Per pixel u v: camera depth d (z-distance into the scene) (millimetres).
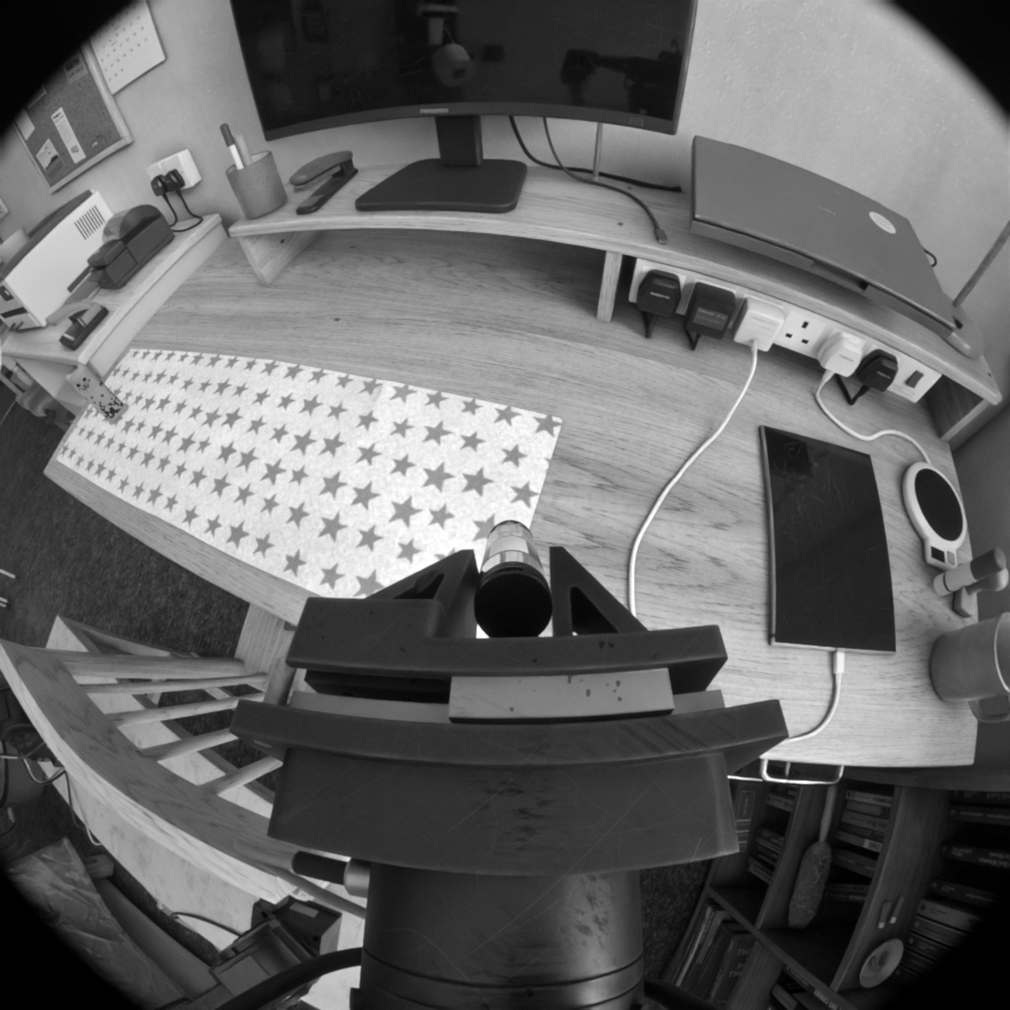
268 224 450
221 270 621
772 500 371
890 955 207
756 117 340
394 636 78
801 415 426
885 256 284
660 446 409
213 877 348
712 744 57
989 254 249
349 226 439
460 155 439
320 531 372
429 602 83
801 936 384
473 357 468
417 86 317
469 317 500
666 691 68
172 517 385
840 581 331
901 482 384
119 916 495
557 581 117
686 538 366
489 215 405
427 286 535
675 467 398
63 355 481
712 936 561
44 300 524
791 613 321
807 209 305
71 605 1060
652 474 395
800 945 355
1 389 1817
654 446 409
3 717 259
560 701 69
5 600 1009
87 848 656
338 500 386
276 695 73
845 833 483
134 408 467
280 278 578
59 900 333
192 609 1073
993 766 318
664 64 248
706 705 69
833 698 291
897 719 271
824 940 352
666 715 62
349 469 401
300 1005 532
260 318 532
